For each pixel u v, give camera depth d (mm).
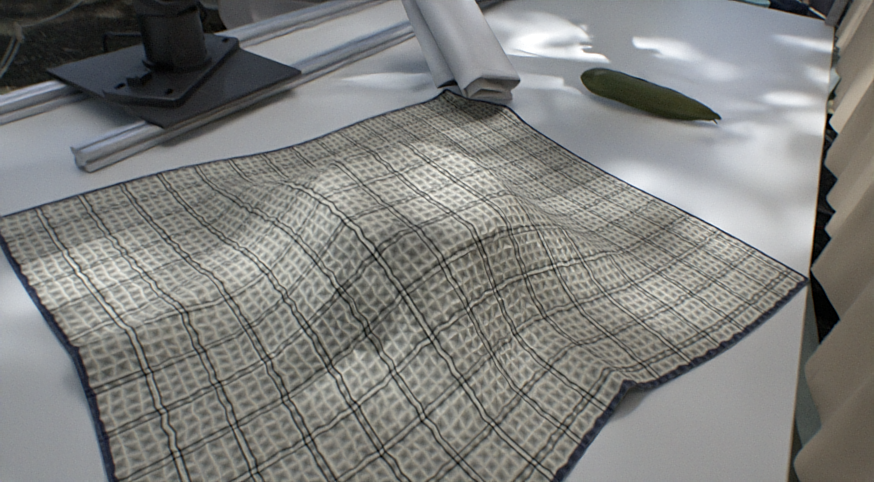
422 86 705
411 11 636
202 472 285
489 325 359
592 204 518
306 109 625
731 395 359
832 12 1135
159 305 365
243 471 288
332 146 560
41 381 322
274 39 788
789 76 863
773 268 466
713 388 362
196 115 543
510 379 346
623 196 535
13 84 2181
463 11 649
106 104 592
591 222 495
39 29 2648
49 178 478
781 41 1012
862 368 321
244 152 540
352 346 340
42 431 298
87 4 2984
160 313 352
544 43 882
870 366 314
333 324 346
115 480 278
